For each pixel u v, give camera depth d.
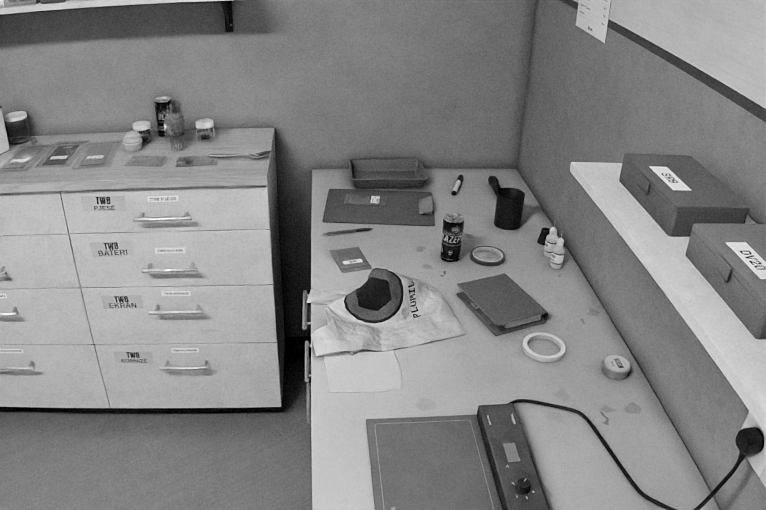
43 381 2.221
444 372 1.421
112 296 2.067
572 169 1.183
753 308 0.747
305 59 2.118
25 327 2.102
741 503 1.042
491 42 2.133
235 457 2.247
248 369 2.255
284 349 2.627
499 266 1.795
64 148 2.049
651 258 0.901
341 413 1.307
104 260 2.000
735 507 1.059
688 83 1.205
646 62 1.369
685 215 0.939
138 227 1.954
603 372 1.423
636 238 0.949
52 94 2.094
